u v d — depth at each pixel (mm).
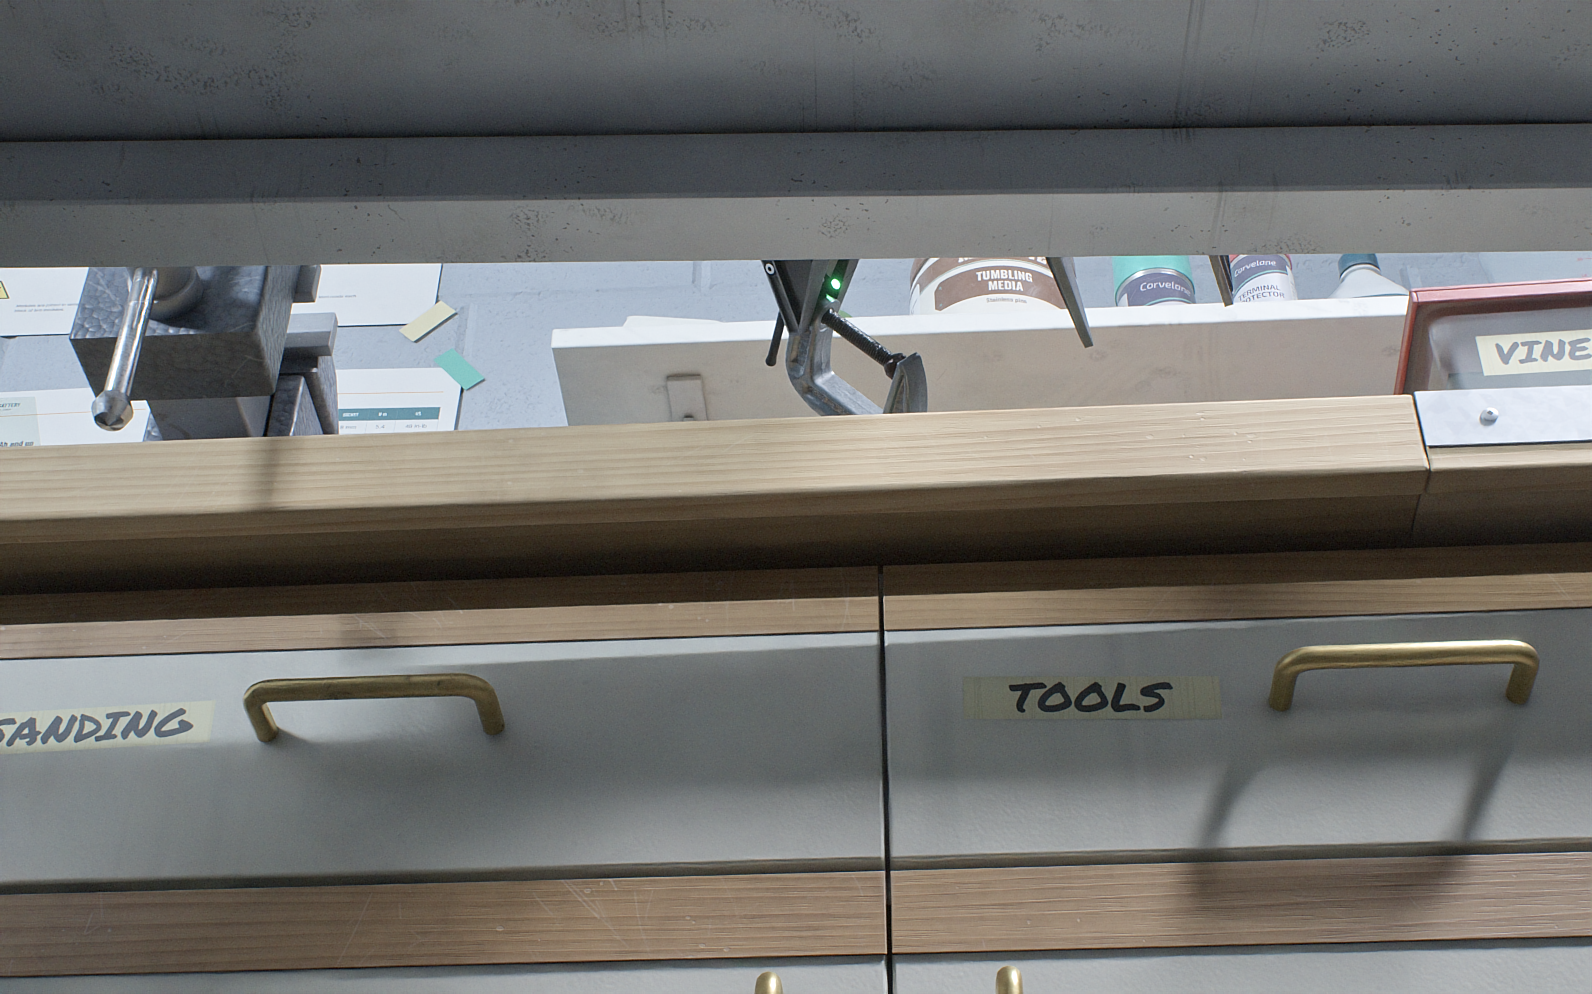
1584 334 1089
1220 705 980
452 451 1032
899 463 1011
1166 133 882
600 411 1696
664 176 872
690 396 1676
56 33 854
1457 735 963
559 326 1984
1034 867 934
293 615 1039
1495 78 868
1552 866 920
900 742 978
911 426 1025
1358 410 1015
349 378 1958
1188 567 1026
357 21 849
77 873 962
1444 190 861
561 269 2029
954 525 1034
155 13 847
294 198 869
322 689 970
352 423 1925
